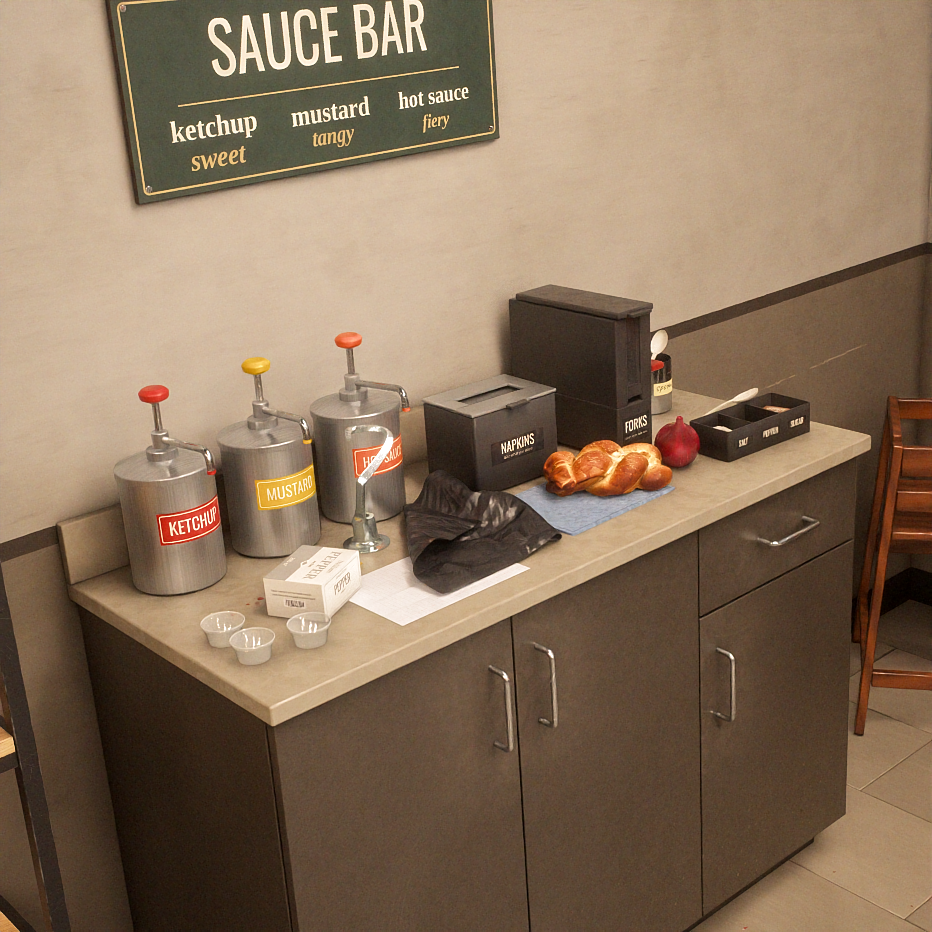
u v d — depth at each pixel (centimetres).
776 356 331.9
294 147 230.0
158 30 210.1
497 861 220.1
